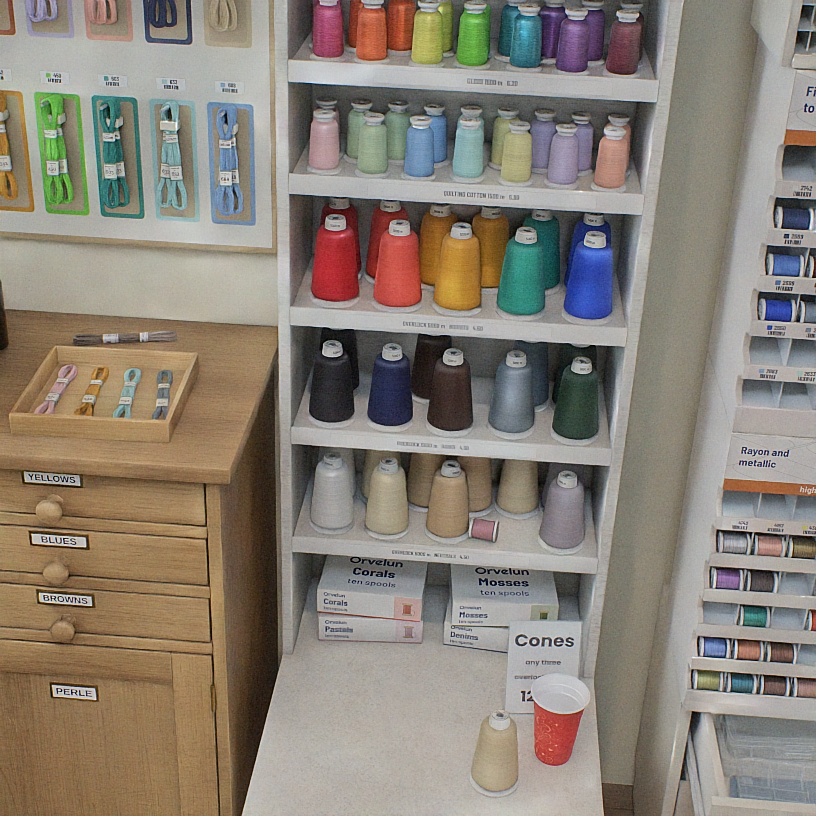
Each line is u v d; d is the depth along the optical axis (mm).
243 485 1777
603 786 2317
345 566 2022
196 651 1735
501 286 1693
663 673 2032
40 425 1619
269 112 1770
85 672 1766
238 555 1776
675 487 2025
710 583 1756
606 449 1759
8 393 1722
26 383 1749
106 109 1761
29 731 1833
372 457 1924
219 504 1620
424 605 2089
